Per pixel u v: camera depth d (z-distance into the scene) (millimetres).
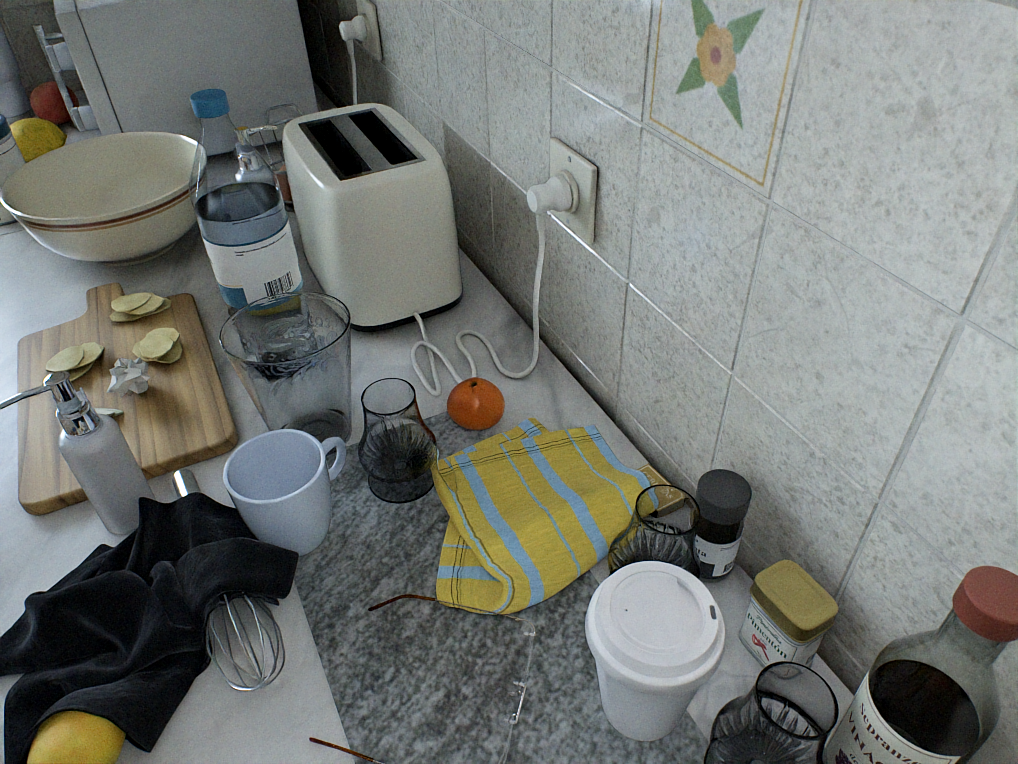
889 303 445
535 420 809
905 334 441
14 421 845
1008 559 426
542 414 824
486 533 677
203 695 597
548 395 847
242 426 826
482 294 1001
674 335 667
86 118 1240
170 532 704
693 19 519
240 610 653
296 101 1335
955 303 405
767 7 458
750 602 587
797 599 555
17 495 762
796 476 574
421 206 863
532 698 582
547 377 870
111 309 972
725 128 524
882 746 446
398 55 1101
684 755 547
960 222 388
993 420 407
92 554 701
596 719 569
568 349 882
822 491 552
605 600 500
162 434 795
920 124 391
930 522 469
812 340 512
